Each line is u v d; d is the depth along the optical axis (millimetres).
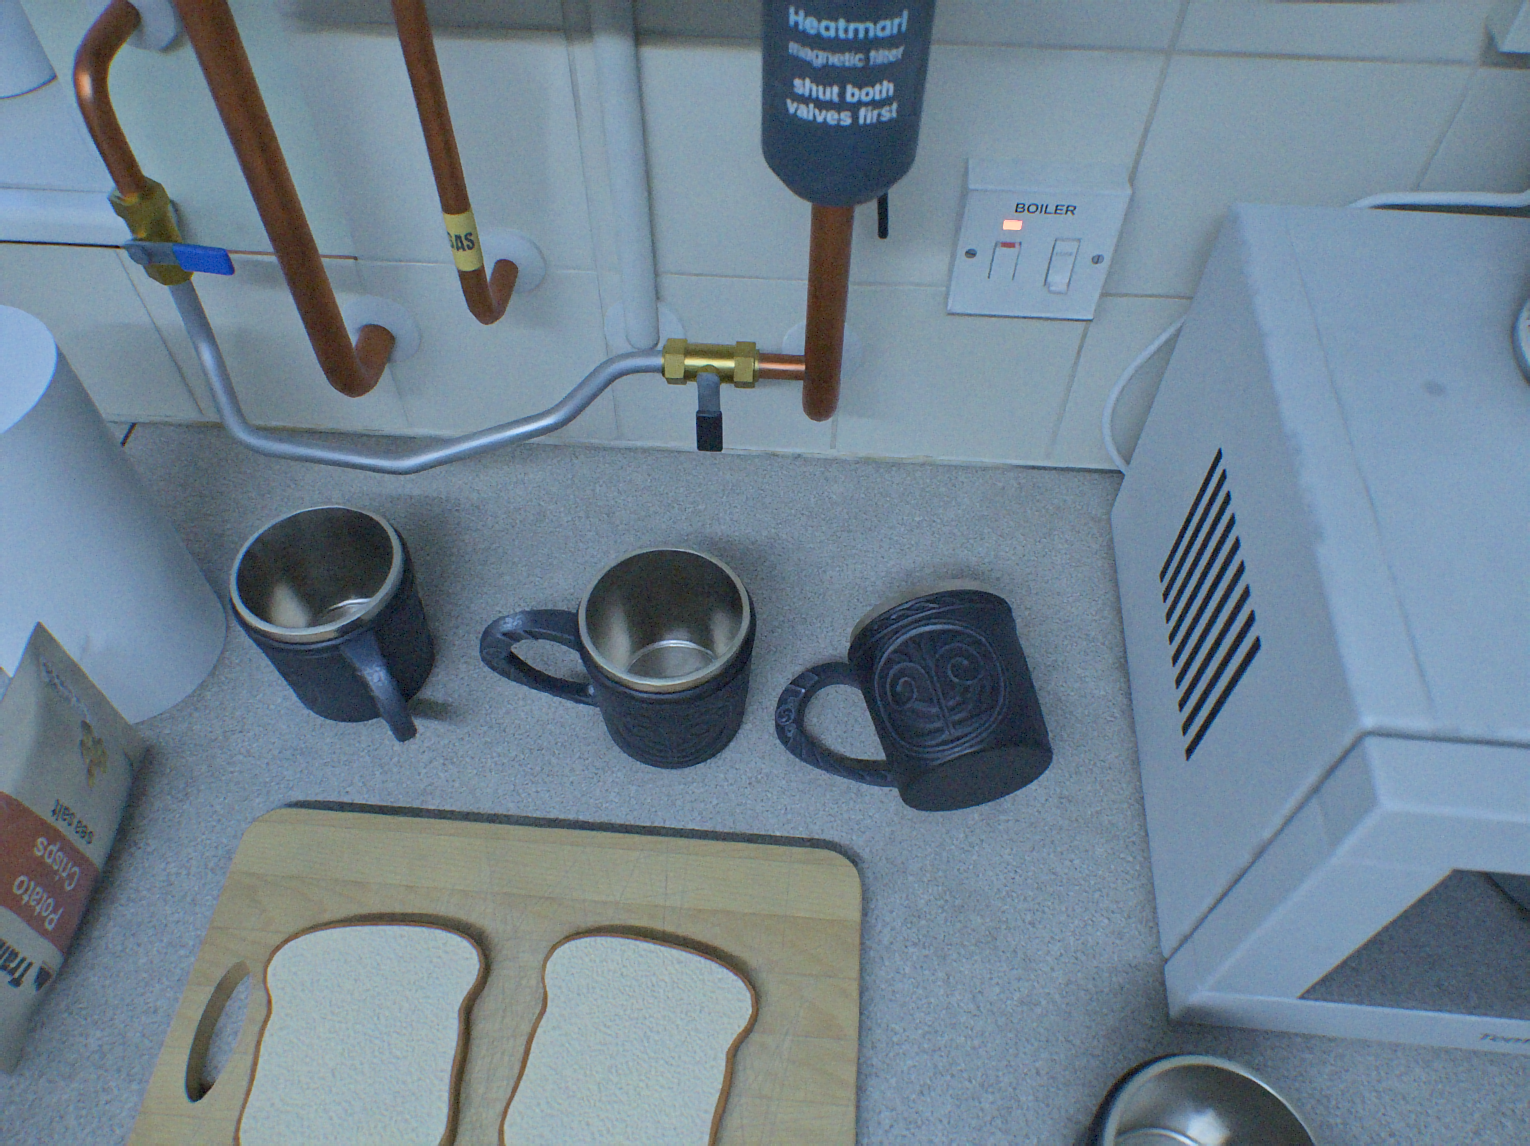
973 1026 588
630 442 826
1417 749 395
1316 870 427
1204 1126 522
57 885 572
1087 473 817
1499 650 417
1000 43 579
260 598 656
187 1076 557
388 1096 538
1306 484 466
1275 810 467
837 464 821
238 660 719
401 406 815
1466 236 563
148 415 838
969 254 648
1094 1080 573
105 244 691
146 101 644
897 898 629
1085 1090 570
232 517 788
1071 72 587
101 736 620
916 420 792
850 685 685
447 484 807
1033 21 568
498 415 815
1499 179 619
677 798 664
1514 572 438
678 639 701
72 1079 571
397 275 721
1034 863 642
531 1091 539
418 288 728
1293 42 568
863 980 602
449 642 728
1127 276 686
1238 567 528
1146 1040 585
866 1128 559
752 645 628
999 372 752
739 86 605
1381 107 592
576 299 727
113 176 588
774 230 675
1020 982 602
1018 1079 573
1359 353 512
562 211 675
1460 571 439
